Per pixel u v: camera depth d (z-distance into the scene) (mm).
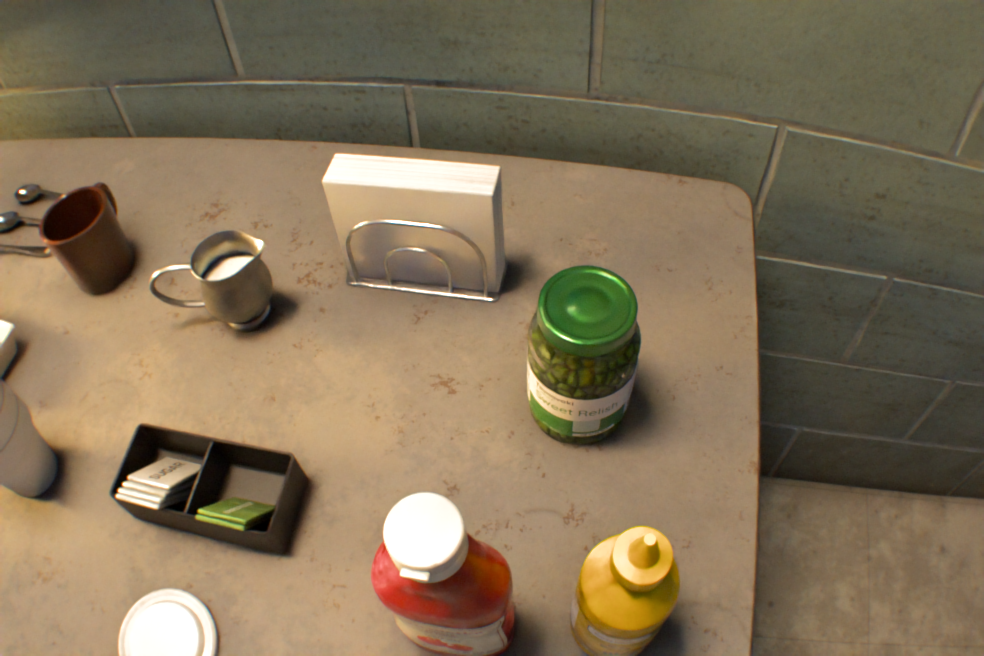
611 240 714
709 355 634
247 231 744
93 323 687
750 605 509
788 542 1274
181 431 561
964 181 692
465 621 393
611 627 406
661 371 627
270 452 551
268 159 808
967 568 1205
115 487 538
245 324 664
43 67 796
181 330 675
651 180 760
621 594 391
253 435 608
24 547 551
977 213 722
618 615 398
